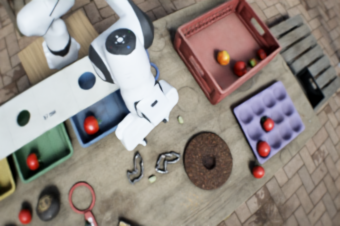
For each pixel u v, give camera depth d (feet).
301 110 3.485
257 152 3.131
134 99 1.813
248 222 5.507
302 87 6.330
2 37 5.944
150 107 1.846
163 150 2.989
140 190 2.805
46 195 2.471
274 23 7.535
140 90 1.775
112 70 1.641
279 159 3.186
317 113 6.772
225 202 2.907
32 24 2.590
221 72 3.405
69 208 2.612
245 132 3.120
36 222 2.493
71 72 2.584
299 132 3.253
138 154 2.887
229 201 2.918
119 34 1.589
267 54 3.589
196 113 3.198
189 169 2.904
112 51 1.536
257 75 3.532
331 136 6.607
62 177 2.702
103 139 2.915
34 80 3.591
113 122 2.990
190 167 2.909
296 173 6.068
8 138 2.259
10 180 2.565
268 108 3.275
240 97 3.372
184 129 3.109
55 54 3.367
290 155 3.230
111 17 6.614
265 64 3.505
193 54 3.032
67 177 2.712
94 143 2.883
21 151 2.681
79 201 2.655
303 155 6.261
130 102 1.850
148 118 1.830
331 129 6.683
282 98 3.419
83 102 2.506
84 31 3.981
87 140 2.874
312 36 7.083
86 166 2.788
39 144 2.760
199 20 3.242
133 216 2.704
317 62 6.776
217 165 2.949
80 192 2.688
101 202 2.694
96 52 1.749
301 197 5.890
